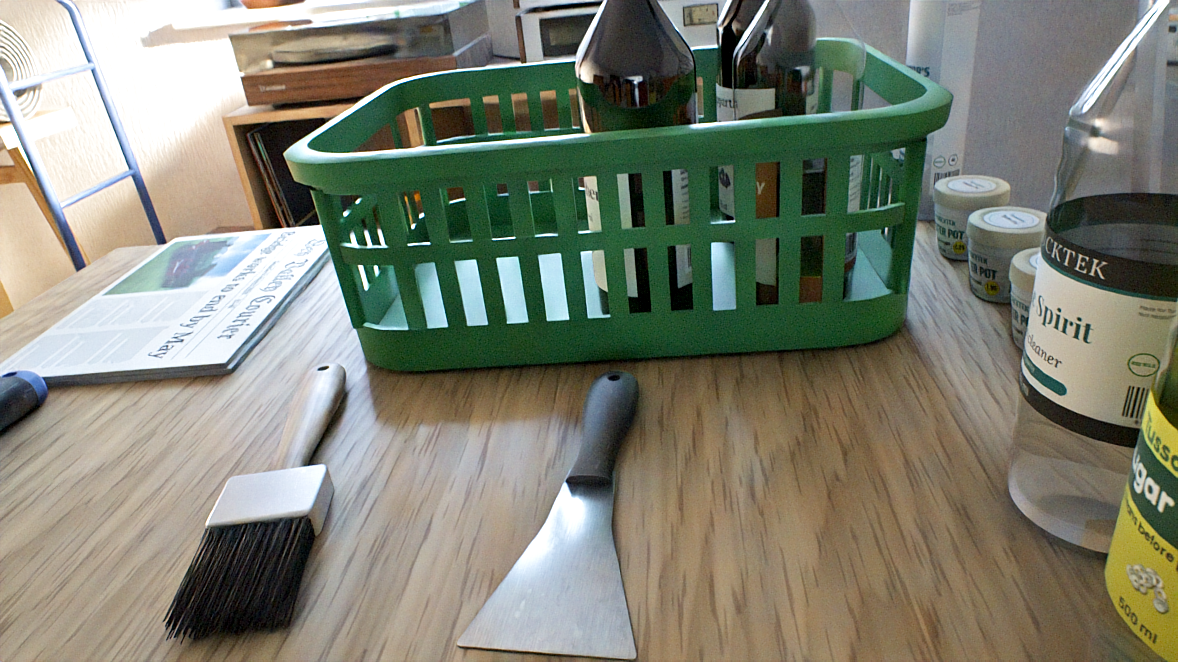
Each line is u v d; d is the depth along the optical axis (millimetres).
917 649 299
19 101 2045
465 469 428
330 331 601
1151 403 221
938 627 307
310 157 461
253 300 648
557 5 1640
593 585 340
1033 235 504
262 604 340
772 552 351
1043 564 330
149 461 465
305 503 387
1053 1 1771
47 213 1864
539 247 478
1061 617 306
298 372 547
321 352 571
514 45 1895
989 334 502
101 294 694
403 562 368
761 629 315
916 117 426
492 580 353
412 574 361
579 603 333
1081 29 1792
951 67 626
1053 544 340
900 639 304
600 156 441
